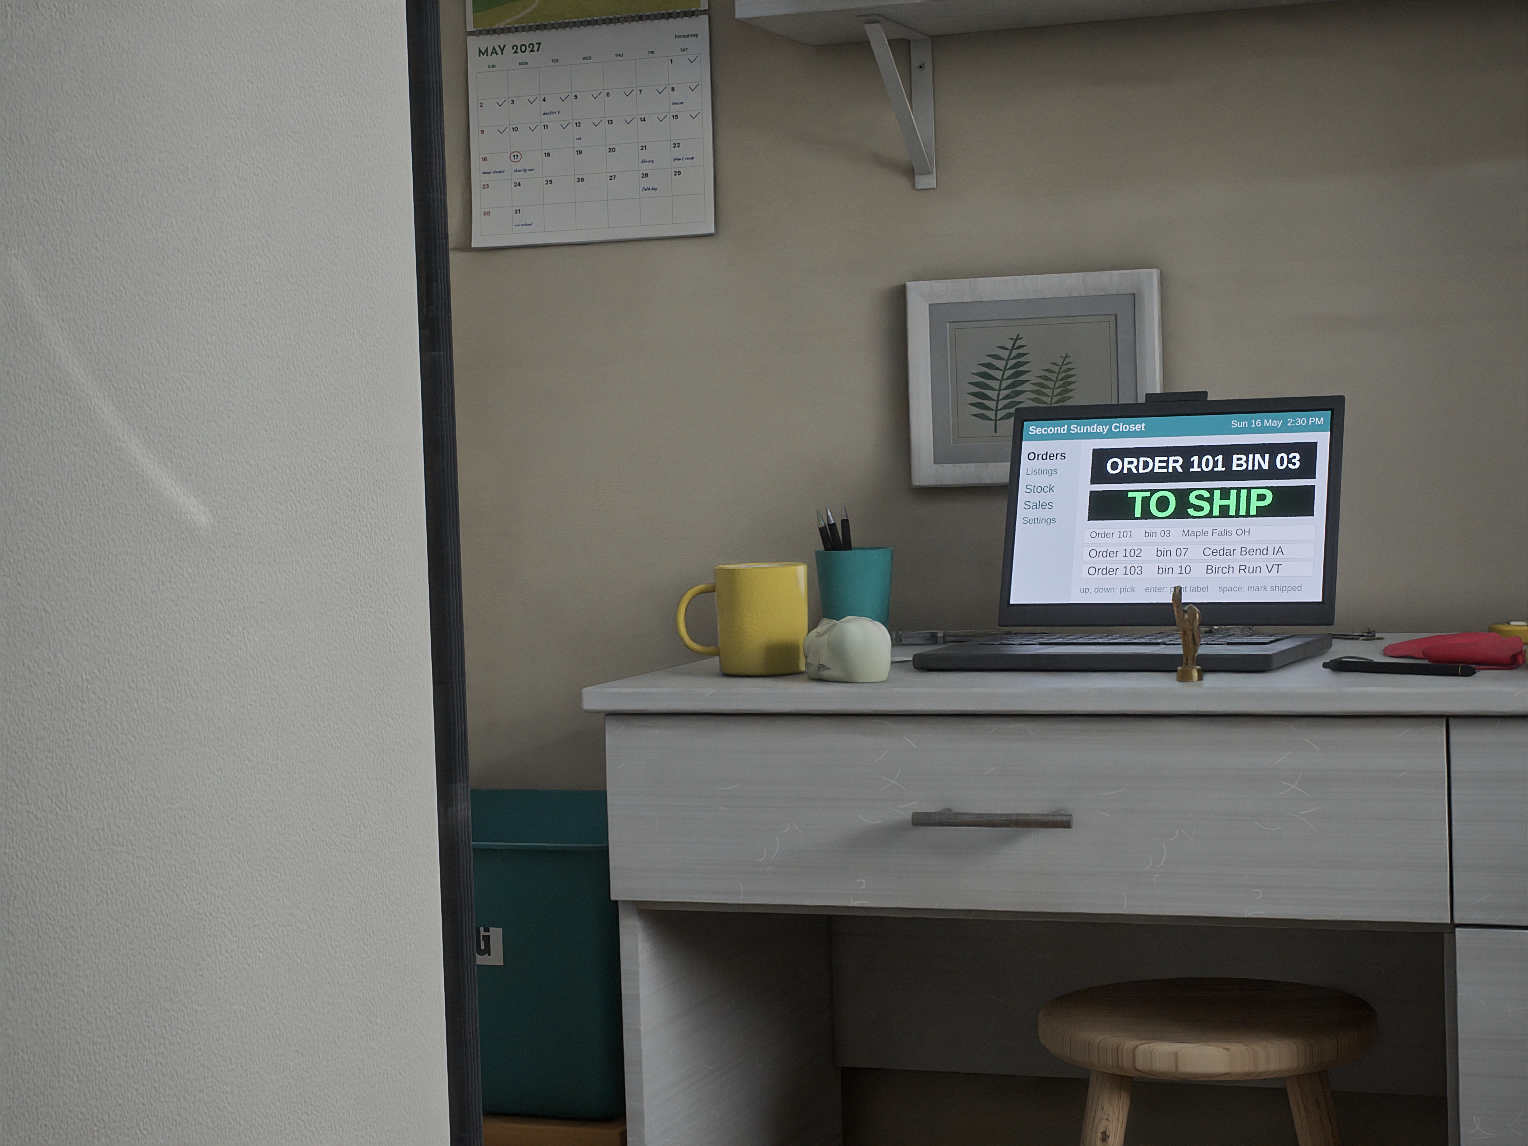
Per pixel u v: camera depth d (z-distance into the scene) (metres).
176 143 0.120
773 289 2.929
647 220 2.968
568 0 2.987
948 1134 2.912
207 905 0.121
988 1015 2.855
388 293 0.137
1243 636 2.500
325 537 0.131
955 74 2.849
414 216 0.142
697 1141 2.554
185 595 0.120
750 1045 2.686
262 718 0.125
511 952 2.618
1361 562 2.734
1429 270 2.696
